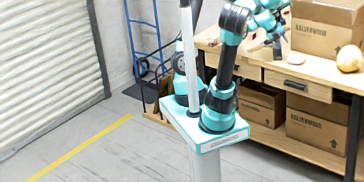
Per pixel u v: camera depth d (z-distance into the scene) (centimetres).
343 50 253.2
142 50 463.4
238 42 194.4
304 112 312.2
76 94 409.6
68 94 404.6
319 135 312.7
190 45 228.8
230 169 339.6
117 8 424.4
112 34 428.6
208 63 310.8
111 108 421.0
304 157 312.4
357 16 250.6
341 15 251.5
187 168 344.5
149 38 452.7
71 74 399.2
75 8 383.5
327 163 305.6
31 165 362.8
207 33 315.9
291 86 271.8
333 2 283.0
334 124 300.9
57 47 382.8
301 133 321.8
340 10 249.4
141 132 386.7
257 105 339.2
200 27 403.4
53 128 399.2
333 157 310.0
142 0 435.0
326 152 314.8
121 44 440.3
